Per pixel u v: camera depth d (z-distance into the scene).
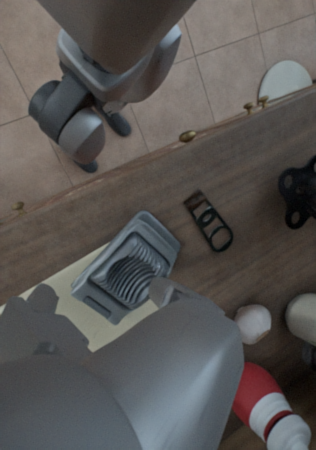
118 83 0.347
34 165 1.006
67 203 0.244
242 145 0.297
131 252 0.240
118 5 0.125
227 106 1.237
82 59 0.325
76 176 1.066
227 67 1.198
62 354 0.081
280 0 1.223
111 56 0.190
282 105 0.305
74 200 0.246
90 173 1.083
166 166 0.270
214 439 0.060
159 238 0.264
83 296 0.250
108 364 0.061
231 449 0.371
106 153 1.089
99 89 0.343
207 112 1.209
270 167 0.316
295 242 0.356
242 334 0.307
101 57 0.193
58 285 0.256
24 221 0.235
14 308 0.097
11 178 0.988
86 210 0.251
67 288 0.260
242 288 0.339
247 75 1.241
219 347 0.075
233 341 0.085
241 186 0.307
